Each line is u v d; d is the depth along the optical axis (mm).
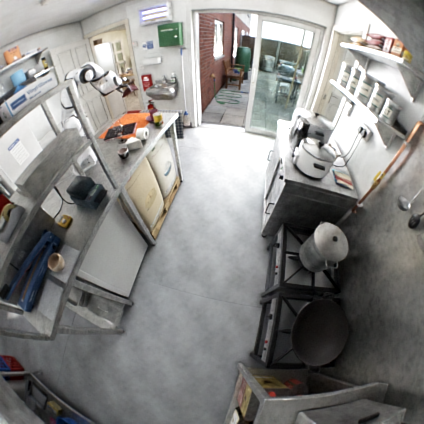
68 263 680
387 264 634
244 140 2742
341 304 950
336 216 1205
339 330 765
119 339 1203
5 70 615
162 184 1712
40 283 591
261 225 1860
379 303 605
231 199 2050
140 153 1115
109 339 1190
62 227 790
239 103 3696
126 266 1325
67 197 912
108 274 1085
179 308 1400
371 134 848
